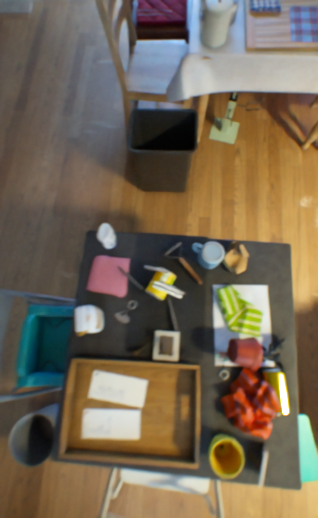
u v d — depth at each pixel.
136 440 0.908
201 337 0.993
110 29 1.315
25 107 2.205
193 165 2.001
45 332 1.209
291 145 2.011
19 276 1.834
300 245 1.809
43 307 1.153
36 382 1.084
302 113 2.080
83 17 2.443
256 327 0.994
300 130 2.041
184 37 1.802
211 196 1.930
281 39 1.273
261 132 2.051
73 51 2.341
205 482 1.109
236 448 0.841
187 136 1.713
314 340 1.651
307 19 1.296
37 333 1.162
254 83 1.424
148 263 1.075
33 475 1.526
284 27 1.291
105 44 2.347
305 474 1.332
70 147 2.087
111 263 1.069
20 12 2.493
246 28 1.299
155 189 1.914
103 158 2.049
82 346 1.003
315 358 1.624
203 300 1.028
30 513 1.480
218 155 2.014
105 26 1.298
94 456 0.870
